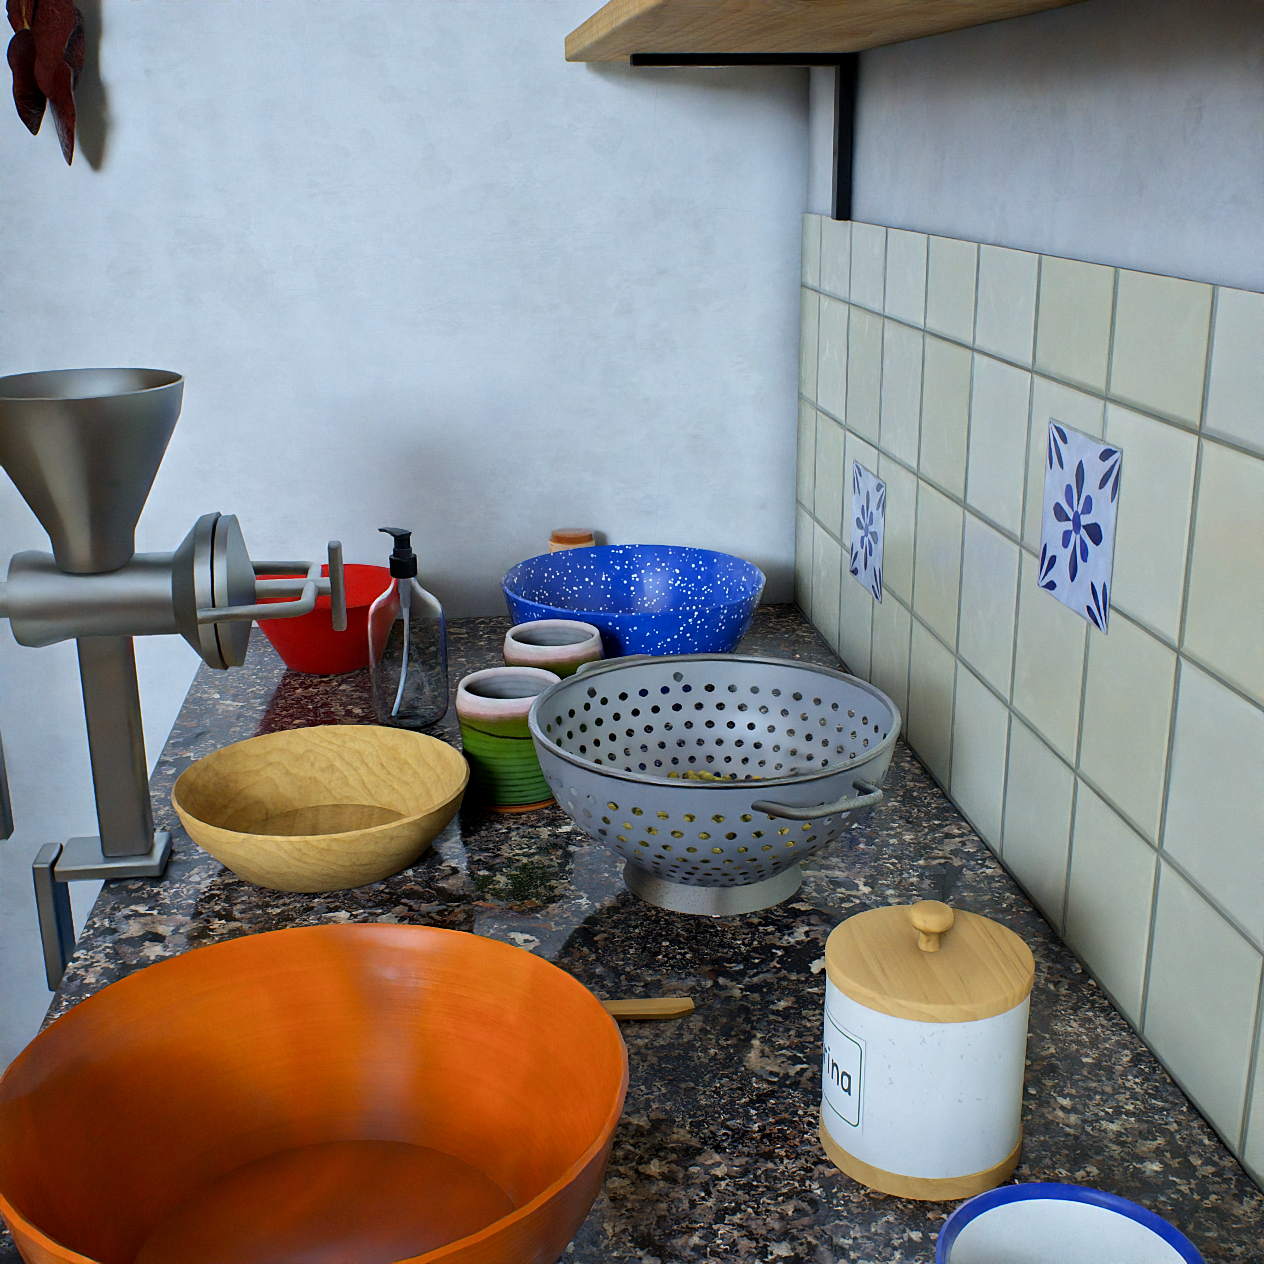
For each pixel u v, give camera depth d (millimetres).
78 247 1458
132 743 1022
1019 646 998
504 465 1569
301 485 1549
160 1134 711
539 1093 716
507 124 1473
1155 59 784
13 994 1671
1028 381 962
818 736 1089
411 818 993
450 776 1098
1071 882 930
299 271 1489
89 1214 657
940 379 1131
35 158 1430
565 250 1514
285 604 967
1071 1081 805
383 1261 668
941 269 1117
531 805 1133
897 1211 708
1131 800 842
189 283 1479
